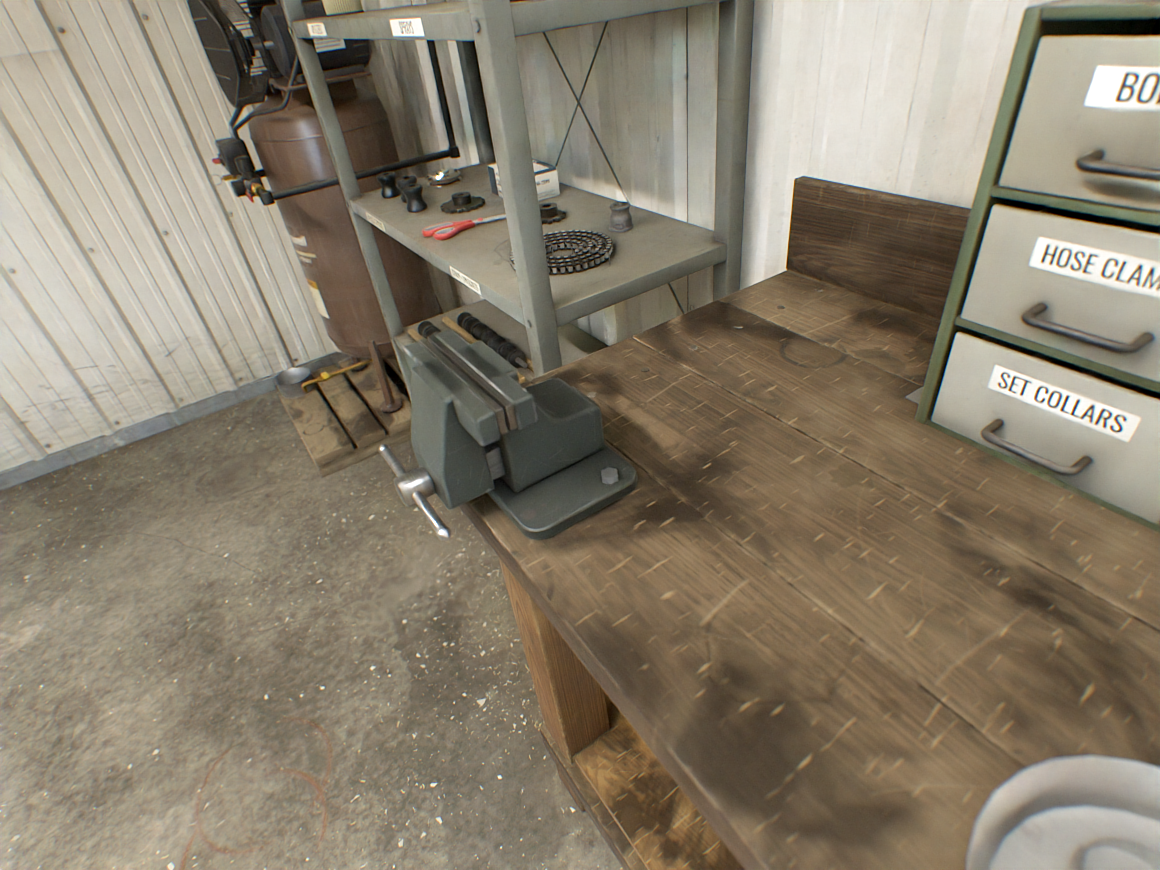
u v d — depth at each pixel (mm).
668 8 794
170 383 2435
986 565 496
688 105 1068
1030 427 550
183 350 2407
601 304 953
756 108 956
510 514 583
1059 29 451
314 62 1366
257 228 2358
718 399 719
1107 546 498
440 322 1801
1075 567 485
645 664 457
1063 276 481
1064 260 475
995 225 506
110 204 2083
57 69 1871
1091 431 510
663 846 943
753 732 409
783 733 407
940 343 590
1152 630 438
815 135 888
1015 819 346
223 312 2424
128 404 2387
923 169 776
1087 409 505
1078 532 512
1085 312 478
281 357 2609
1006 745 387
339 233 1897
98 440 2366
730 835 376
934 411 623
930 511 548
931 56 708
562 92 1349
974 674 426
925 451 610
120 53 1931
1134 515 512
